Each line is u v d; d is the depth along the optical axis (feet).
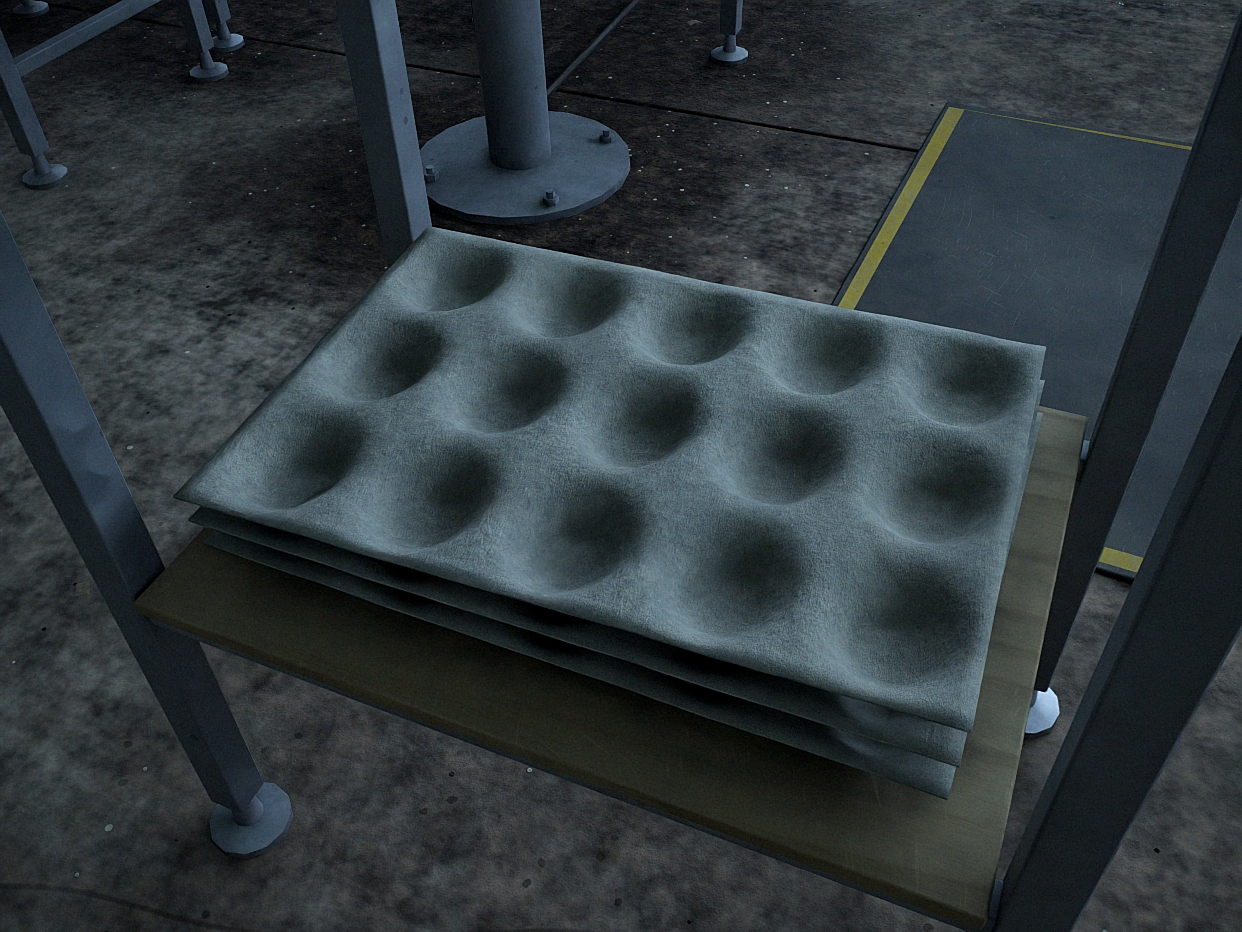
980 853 1.764
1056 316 4.394
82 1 7.153
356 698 2.132
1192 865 2.778
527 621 1.940
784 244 4.866
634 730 1.946
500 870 2.822
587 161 5.342
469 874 2.817
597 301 2.570
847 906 2.729
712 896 2.757
